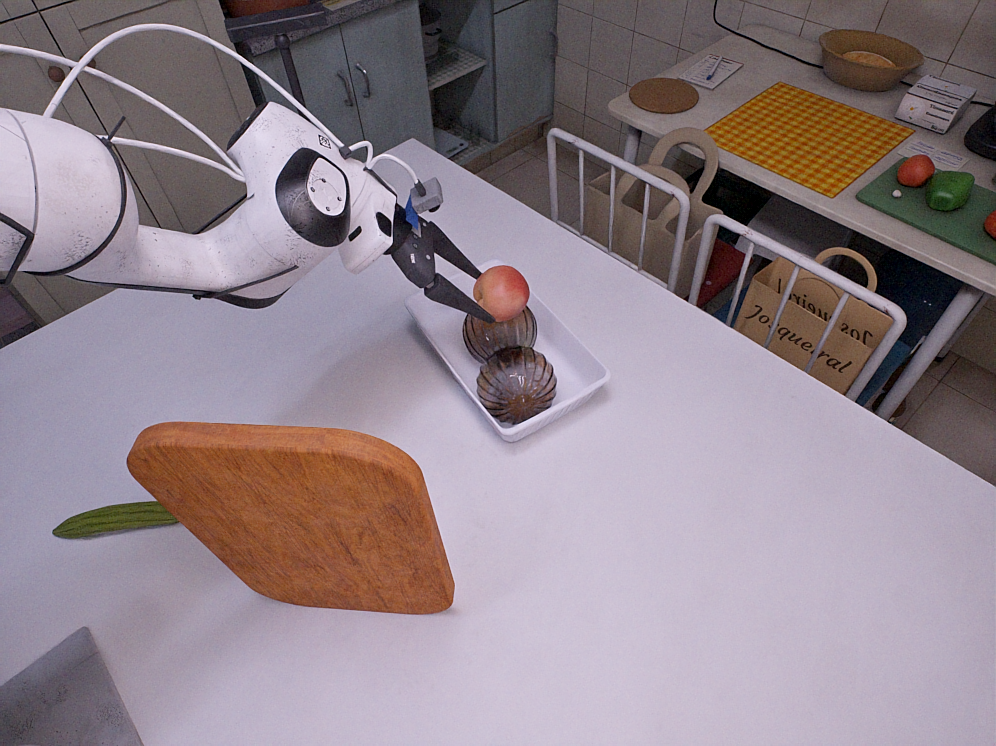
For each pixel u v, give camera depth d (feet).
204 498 1.796
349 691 2.368
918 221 4.104
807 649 2.389
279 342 3.541
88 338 3.630
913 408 6.135
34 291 5.533
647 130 5.072
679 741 2.216
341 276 3.874
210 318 3.690
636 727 2.249
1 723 2.319
